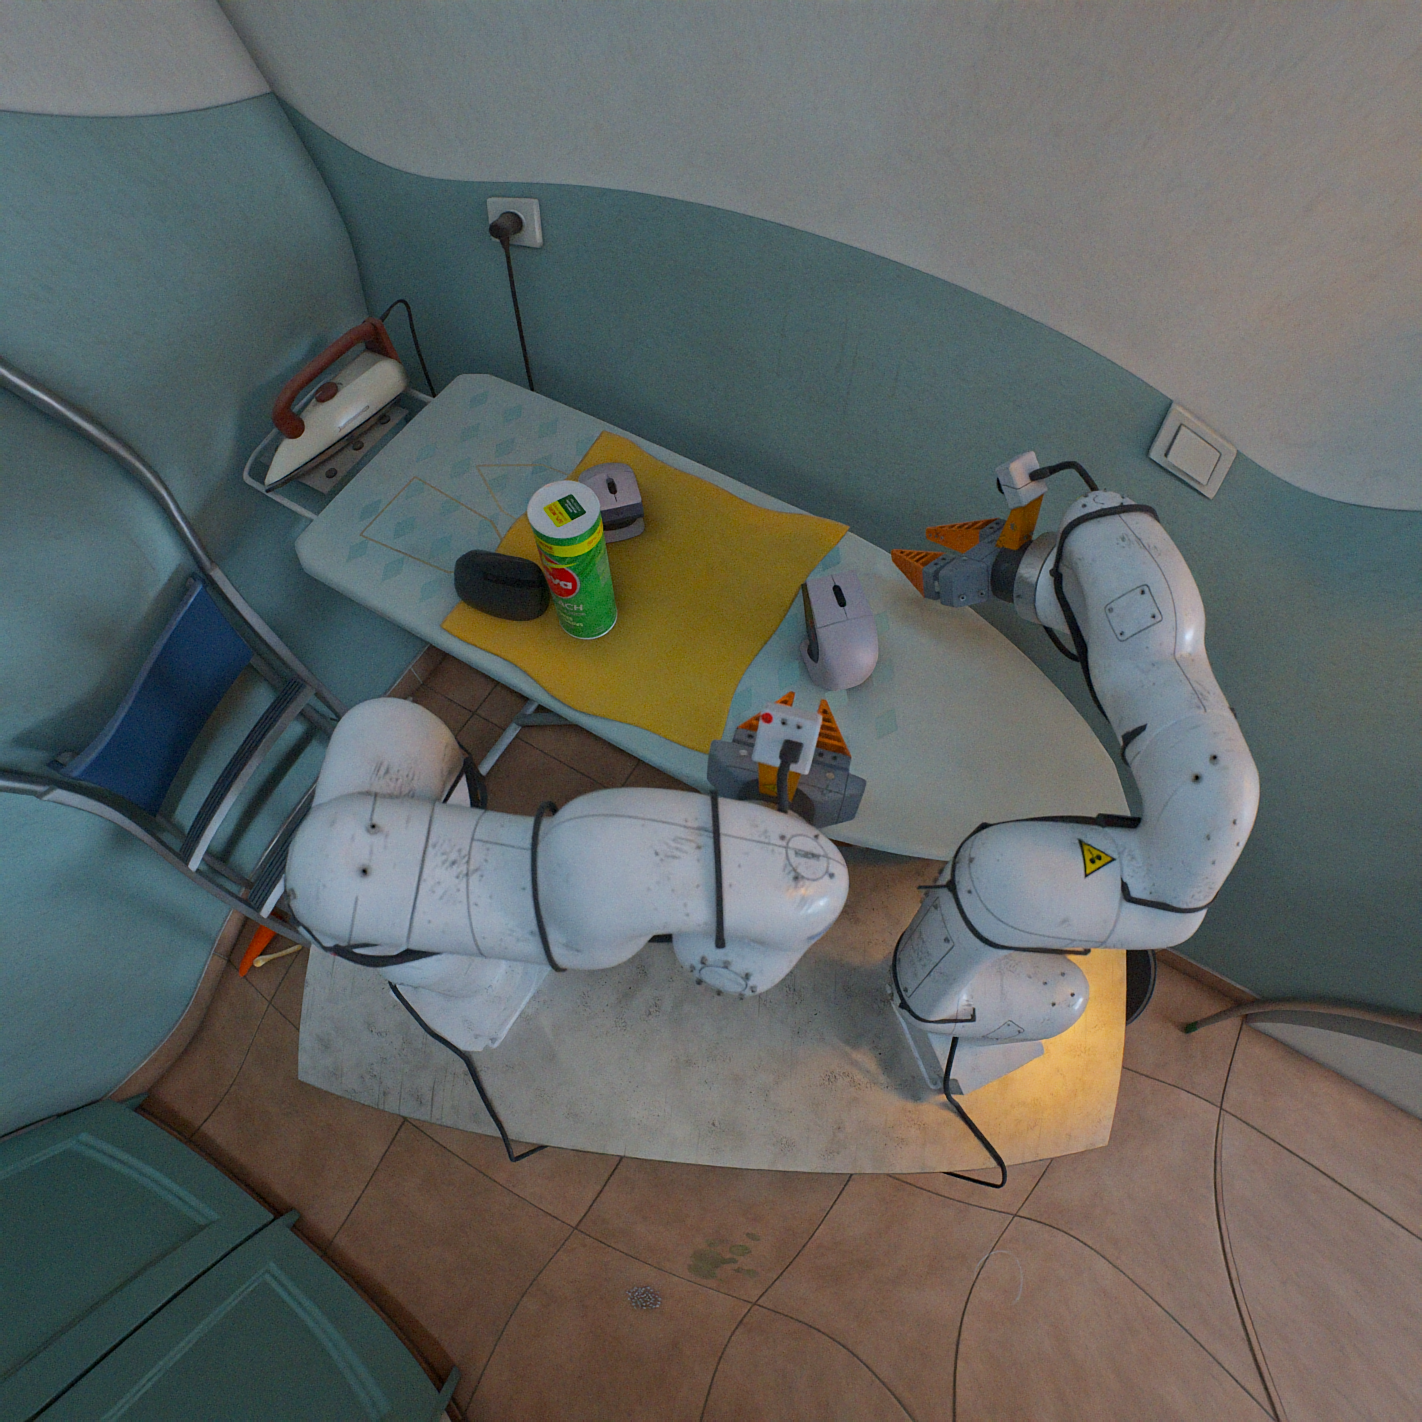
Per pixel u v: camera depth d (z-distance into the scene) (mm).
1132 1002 1314
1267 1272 1263
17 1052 1096
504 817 402
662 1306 1209
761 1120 794
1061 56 428
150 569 899
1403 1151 1360
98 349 739
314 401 917
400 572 859
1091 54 425
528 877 379
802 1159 776
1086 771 768
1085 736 785
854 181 564
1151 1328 1214
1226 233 447
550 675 804
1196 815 387
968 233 557
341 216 877
